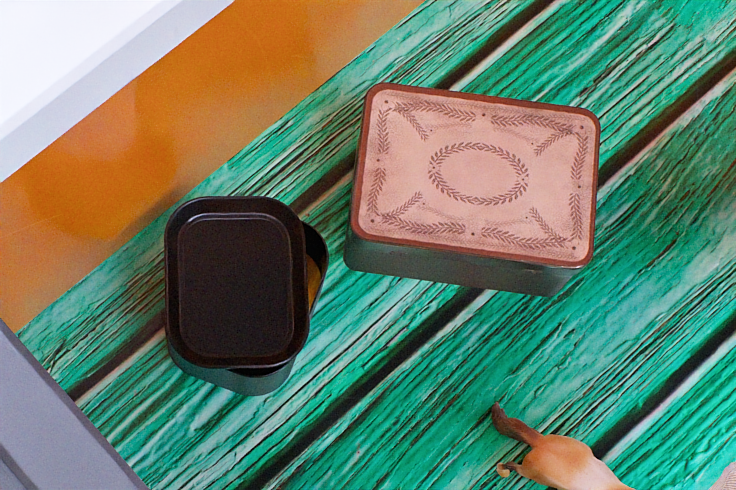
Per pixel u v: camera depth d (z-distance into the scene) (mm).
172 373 1253
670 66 1355
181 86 1072
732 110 1339
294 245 1204
